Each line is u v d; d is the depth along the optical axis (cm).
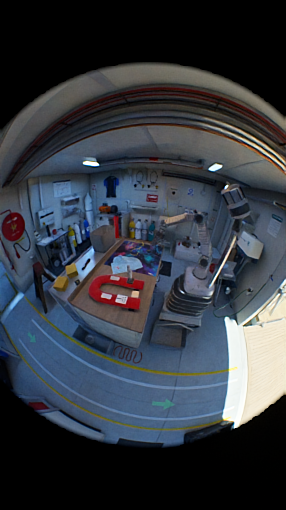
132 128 46.2
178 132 47.6
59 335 95.4
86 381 55.3
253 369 48.7
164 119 28.0
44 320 103.7
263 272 104.0
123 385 62.4
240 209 49.4
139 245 139.7
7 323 55.9
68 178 188.4
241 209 49.0
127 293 79.5
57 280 74.0
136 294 78.2
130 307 67.0
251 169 61.8
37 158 38.7
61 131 24.9
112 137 58.8
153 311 155.8
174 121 28.3
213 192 221.1
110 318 61.1
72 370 61.4
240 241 133.4
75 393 34.2
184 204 258.5
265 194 94.8
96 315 59.1
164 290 191.9
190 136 49.8
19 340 51.4
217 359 85.7
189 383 64.0
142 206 270.8
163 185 243.9
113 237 136.8
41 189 127.9
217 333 120.2
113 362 86.6
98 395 43.0
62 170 137.2
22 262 124.8
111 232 128.0
